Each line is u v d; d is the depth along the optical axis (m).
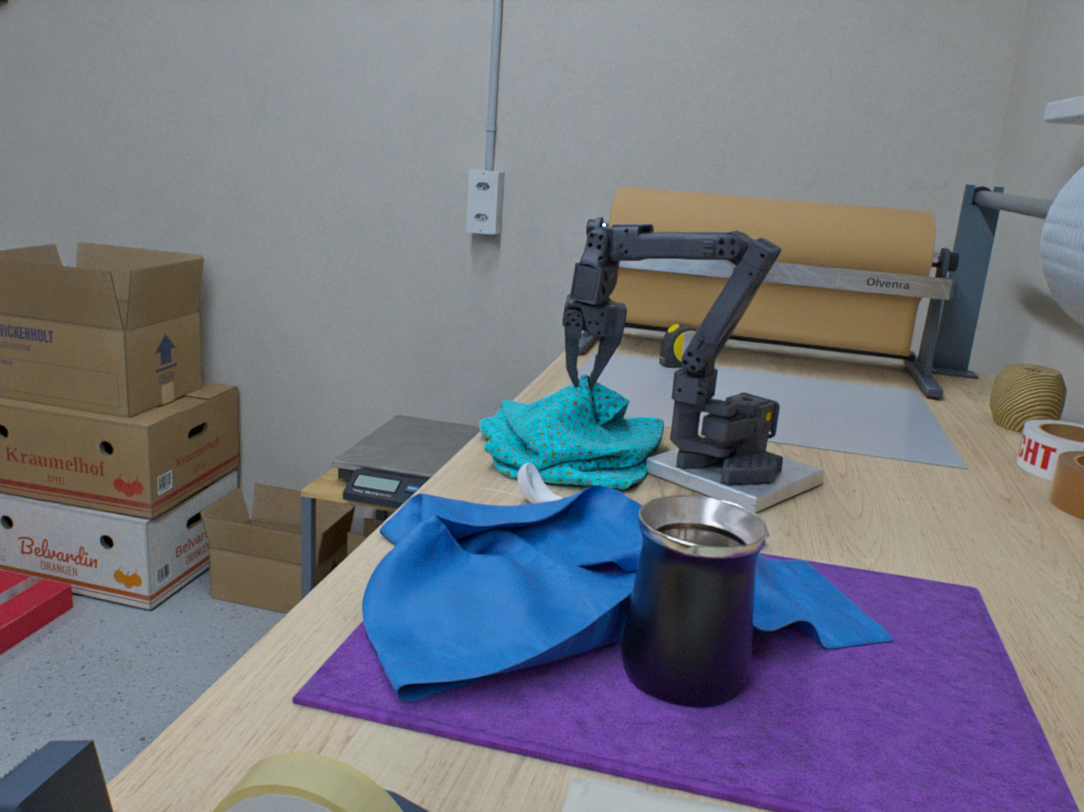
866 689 0.579
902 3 1.862
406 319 2.319
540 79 2.086
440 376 2.334
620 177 2.095
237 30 2.241
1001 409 1.215
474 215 2.150
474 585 0.641
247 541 2.213
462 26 2.100
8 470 2.216
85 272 2.030
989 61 1.849
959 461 1.065
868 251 1.364
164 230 2.433
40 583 2.186
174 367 2.287
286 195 2.318
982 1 1.825
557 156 2.120
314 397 2.444
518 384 2.286
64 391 2.168
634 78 2.033
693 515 0.590
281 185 2.314
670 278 1.451
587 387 0.959
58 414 2.141
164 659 2.026
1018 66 1.812
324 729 0.511
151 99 2.347
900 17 1.870
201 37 2.270
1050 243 0.815
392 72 2.169
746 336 1.443
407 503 0.778
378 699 0.534
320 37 2.192
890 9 1.871
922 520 0.880
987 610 0.696
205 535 2.404
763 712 0.548
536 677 0.568
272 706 0.528
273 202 2.332
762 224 1.401
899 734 0.535
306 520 1.982
